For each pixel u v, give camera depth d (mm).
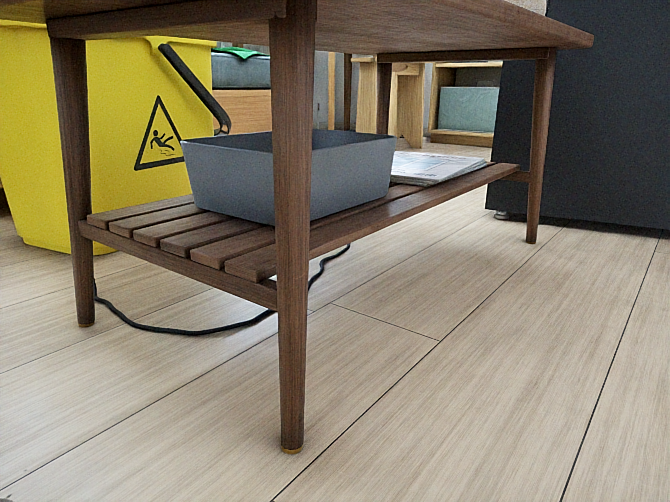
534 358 608
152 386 546
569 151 1105
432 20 517
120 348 622
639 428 488
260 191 549
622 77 1020
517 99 1120
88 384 549
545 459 446
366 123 2441
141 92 946
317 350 620
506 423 492
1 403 517
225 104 1659
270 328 675
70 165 601
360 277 855
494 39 738
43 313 714
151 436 469
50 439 466
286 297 407
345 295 782
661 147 1027
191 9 404
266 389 541
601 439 472
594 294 795
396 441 465
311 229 567
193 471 428
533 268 904
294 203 385
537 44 832
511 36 691
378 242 1044
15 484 415
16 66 814
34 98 830
